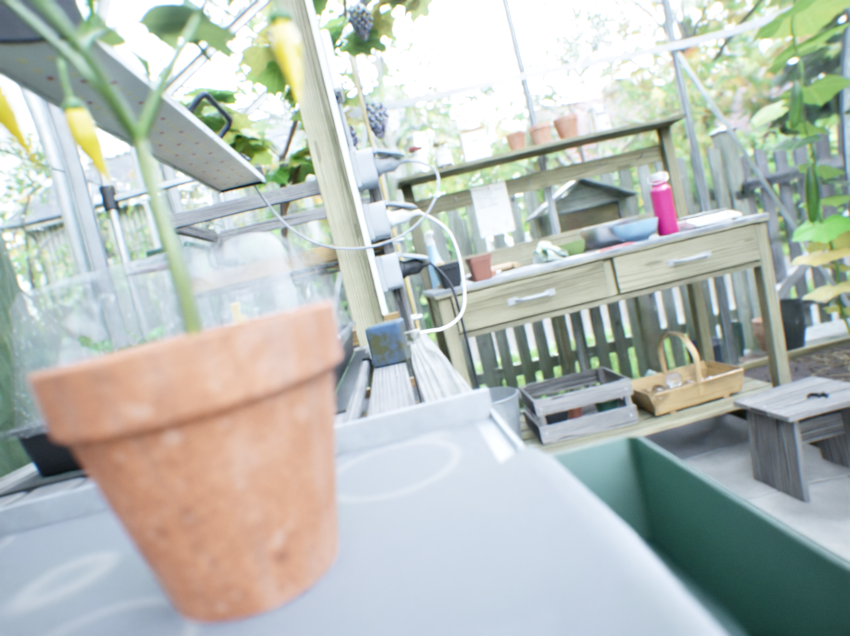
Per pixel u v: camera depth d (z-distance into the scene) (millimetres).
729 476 1801
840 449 1688
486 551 256
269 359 225
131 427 207
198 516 227
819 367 2181
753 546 280
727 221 1847
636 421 1920
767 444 1644
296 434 245
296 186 1268
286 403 238
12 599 333
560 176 2247
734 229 1786
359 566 270
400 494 351
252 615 246
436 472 373
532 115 2256
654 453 382
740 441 2046
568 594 209
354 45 2051
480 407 478
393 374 739
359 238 1196
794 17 2084
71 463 585
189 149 828
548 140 2141
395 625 217
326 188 1183
